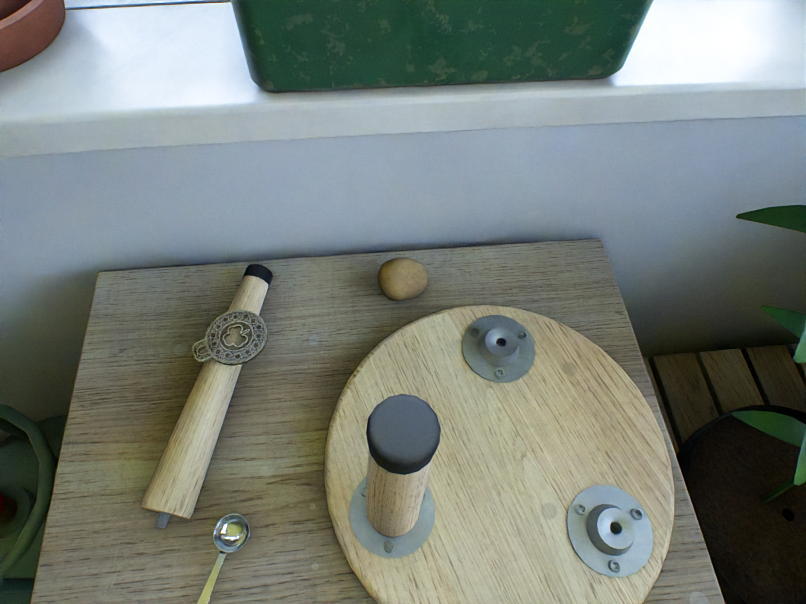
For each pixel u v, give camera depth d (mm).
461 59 242
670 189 481
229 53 267
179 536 369
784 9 298
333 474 371
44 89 252
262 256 515
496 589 338
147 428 405
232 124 256
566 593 337
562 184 460
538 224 511
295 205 452
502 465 376
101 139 256
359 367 411
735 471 531
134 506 378
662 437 389
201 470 370
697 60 273
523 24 229
